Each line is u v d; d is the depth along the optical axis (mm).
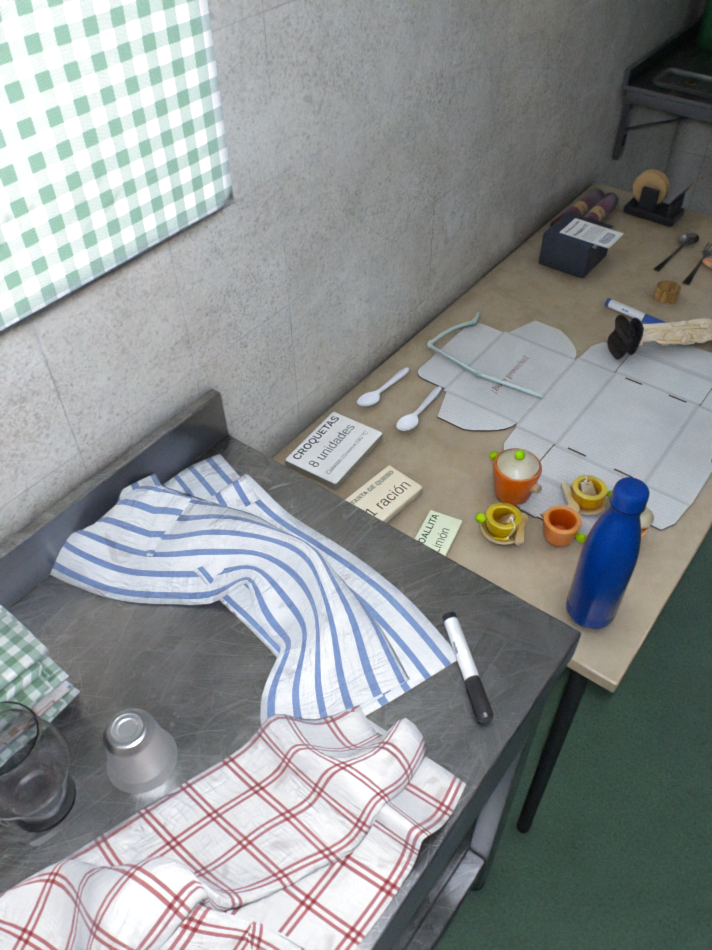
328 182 1145
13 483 916
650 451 1328
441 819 766
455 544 1199
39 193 475
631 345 1482
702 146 2405
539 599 1127
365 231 1278
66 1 437
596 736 1777
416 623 937
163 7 488
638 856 1597
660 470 1296
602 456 1321
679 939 1492
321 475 1281
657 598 1125
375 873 742
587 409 1404
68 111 467
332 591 910
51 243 497
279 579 966
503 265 1746
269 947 677
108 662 908
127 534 985
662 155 2407
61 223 497
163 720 857
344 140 1132
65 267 514
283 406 1308
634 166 2236
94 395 958
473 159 1463
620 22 1727
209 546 960
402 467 1315
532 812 1551
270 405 1276
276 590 961
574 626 1095
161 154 536
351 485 1289
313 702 862
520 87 1488
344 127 1119
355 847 745
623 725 1794
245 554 977
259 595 949
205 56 530
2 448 881
